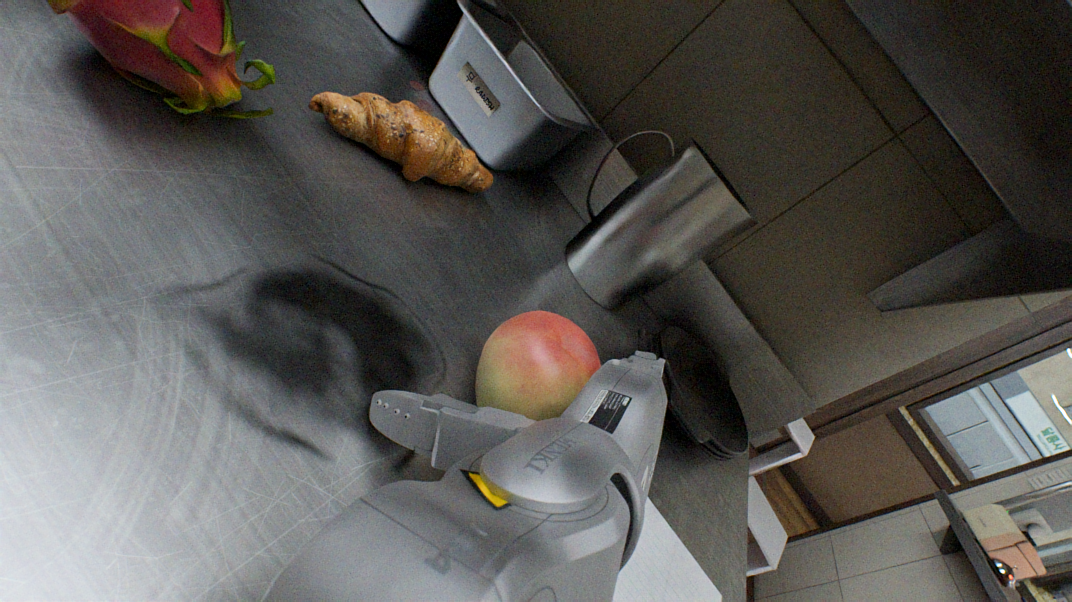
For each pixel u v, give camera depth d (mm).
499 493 113
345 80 377
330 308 240
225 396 180
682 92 539
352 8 465
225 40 225
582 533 106
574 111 546
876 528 1853
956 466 2679
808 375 573
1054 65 284
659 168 437
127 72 223
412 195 355
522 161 504
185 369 175
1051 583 2632
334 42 399
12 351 140
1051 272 351
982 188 448
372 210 310
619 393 188
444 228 361
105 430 147
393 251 302
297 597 72
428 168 349
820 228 520
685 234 426
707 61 518
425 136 338
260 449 179
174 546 144
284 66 327
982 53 345
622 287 474
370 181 326
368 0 474
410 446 201
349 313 247
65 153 184
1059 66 281
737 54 504
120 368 159
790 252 541
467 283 343
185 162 224
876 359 535
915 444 2743
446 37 525
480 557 78
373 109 321
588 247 475
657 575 312
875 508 2974
